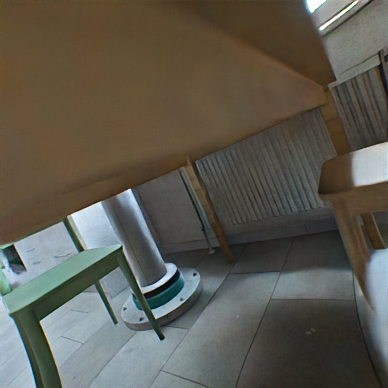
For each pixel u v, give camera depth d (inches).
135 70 3.08
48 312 29.16
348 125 38.72
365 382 23.35
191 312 43.08
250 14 5.83
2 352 62.14
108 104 2.58
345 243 21.73
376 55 34.70
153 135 3.00
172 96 3.56
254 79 7.19
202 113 4.12
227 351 30.93
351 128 38.48
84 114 2.32
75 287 32.07
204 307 42.92
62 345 50.23
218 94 4.85
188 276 53.48
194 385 28.20
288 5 6.28
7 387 47.76
